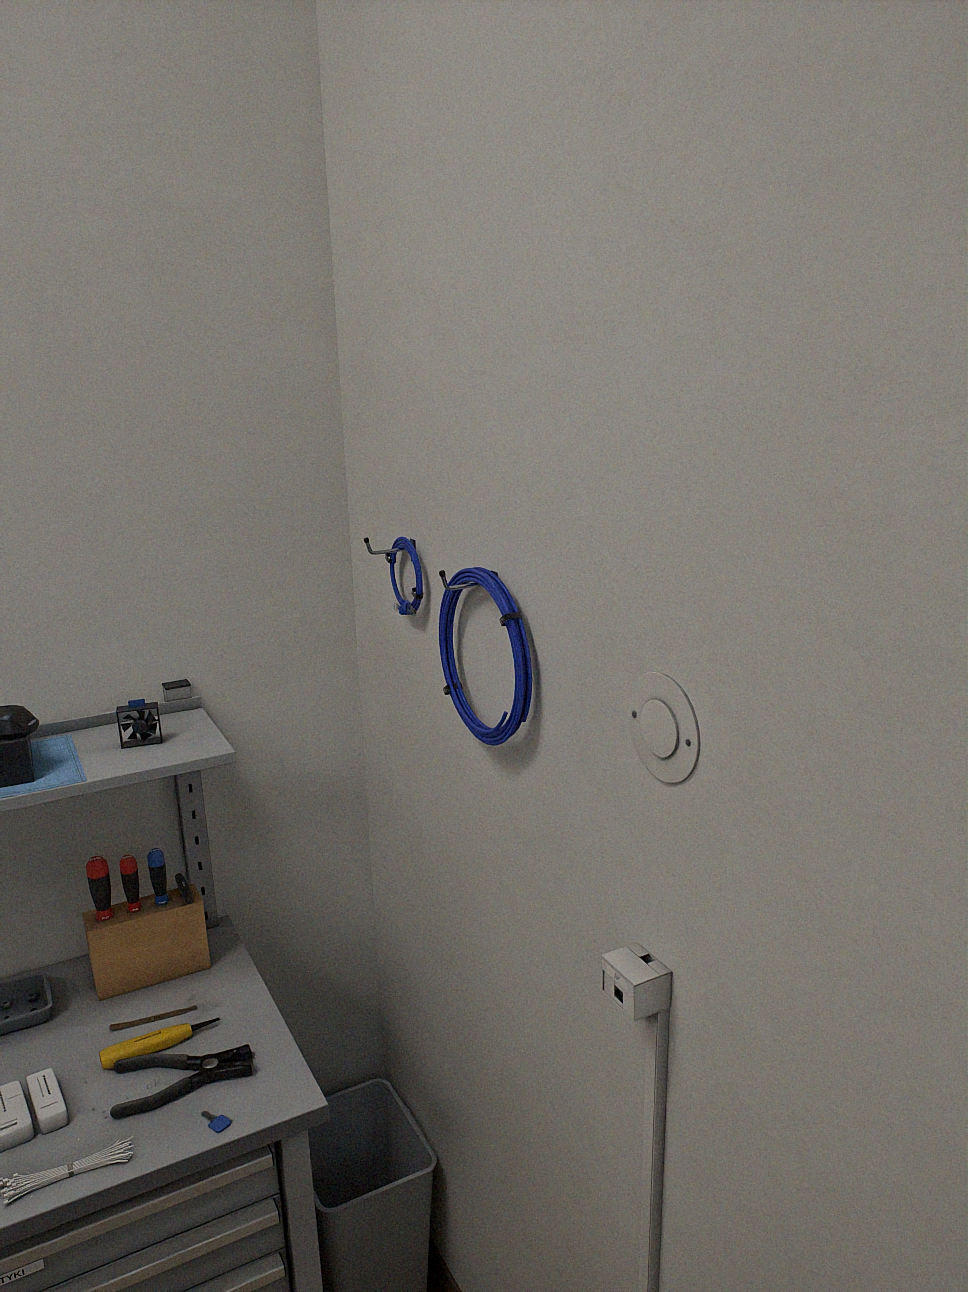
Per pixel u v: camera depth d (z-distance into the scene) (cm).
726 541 89.6
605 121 95.1
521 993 143.9
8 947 166.7
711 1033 103.9
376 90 138.0
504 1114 156.9
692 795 100.2
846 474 76.3
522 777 132.6
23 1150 131.2
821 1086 90.2
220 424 161.2
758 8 76.6
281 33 150.7
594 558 108.9
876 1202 86.3
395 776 176.0
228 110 150.0
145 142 145.9
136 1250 134.4
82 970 168.7
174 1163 128.8
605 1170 129.8
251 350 160.6
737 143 80.7
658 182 89.9
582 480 108.5
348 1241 178.7
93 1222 127.7
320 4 150.3
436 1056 180.7
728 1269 108.2
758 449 84.2
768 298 80.5
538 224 108.0
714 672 94.0
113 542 158.1
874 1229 87.1
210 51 146.8
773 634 86.2
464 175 120.4
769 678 87.5
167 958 164.3
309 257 161.1
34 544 152.7
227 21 146.9
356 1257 181.0
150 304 151.8
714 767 96.3
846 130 71.3
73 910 170.4
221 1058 144.6
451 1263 192.4
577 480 109.4
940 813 73.7
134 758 148.1
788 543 82.9
